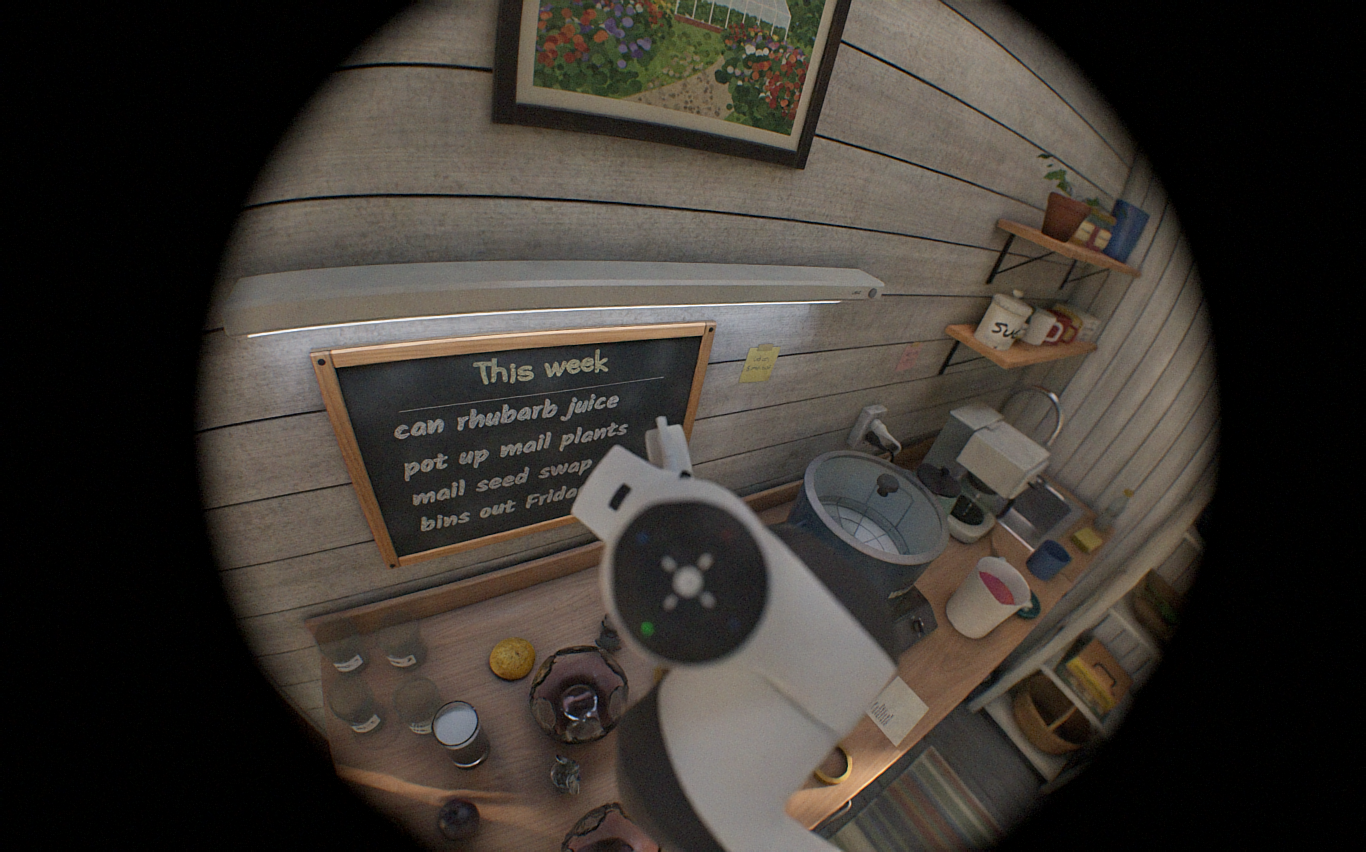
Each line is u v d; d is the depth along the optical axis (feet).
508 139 1.427
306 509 1.809
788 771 0.669
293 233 1.239
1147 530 4.405
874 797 4.610
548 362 2.004
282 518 1.764
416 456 1.935
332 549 2.005
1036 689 5.474
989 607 2.934
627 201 1.773
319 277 1.280
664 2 1.358
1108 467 4.736
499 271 1.559
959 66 2.130
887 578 2.568
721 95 1.661
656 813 0.641
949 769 4.946
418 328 1.648
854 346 3.186
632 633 0.596
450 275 1.458
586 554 2.933
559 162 1.557
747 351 2.657
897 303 3.138
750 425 3.125
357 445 1.742
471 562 2.547
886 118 2.130
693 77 1.569
